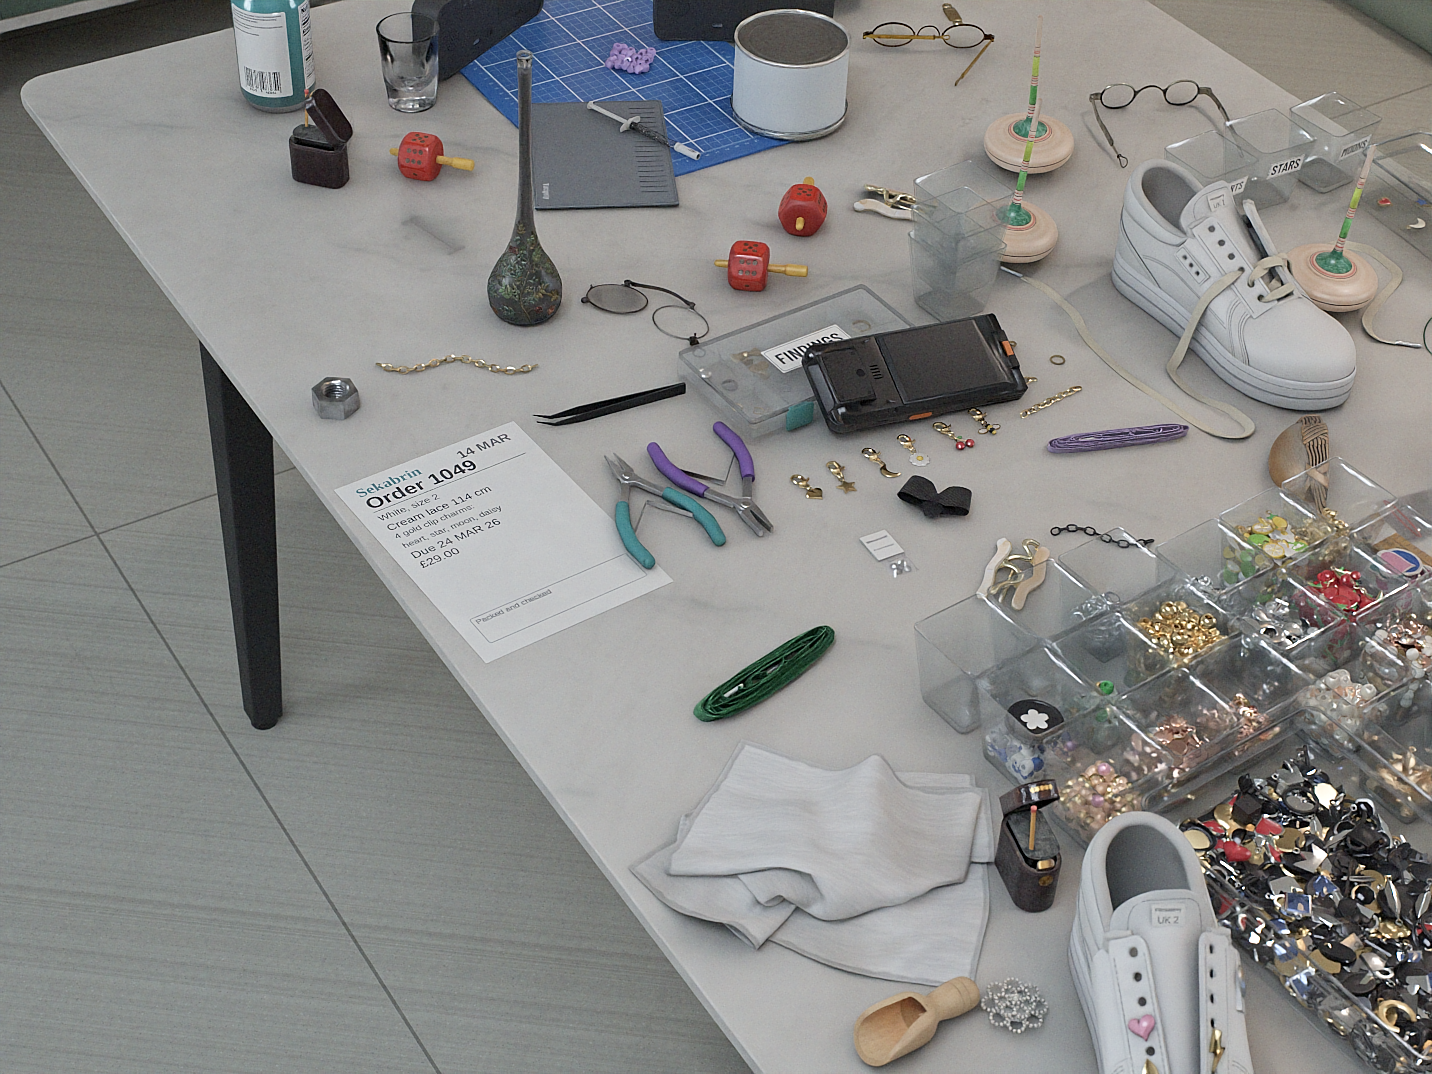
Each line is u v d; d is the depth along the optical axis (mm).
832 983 1311
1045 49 2146
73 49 3604
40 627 2610
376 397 1710
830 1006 1298
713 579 1569
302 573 2694
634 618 1537
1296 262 1823
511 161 1966
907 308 1820
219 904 2314
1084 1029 1292
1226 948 1221
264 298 1802
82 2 3355
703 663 1506
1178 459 1685
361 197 1916
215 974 2247
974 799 1405
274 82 1985
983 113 2053
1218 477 1671
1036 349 1784
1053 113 2057
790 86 1965
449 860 2367
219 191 1916
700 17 2115
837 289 1837
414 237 1873
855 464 1669
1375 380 1768
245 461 2238
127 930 2285
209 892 2325
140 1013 2209
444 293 1815
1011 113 2055
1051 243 1851
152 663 2572
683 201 1927
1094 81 2103
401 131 1998
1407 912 1341
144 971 2247
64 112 2003
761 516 1609
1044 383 1751
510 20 2120
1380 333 1815
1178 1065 1198
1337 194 1970
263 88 1989
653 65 2094
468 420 1693
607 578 1566
